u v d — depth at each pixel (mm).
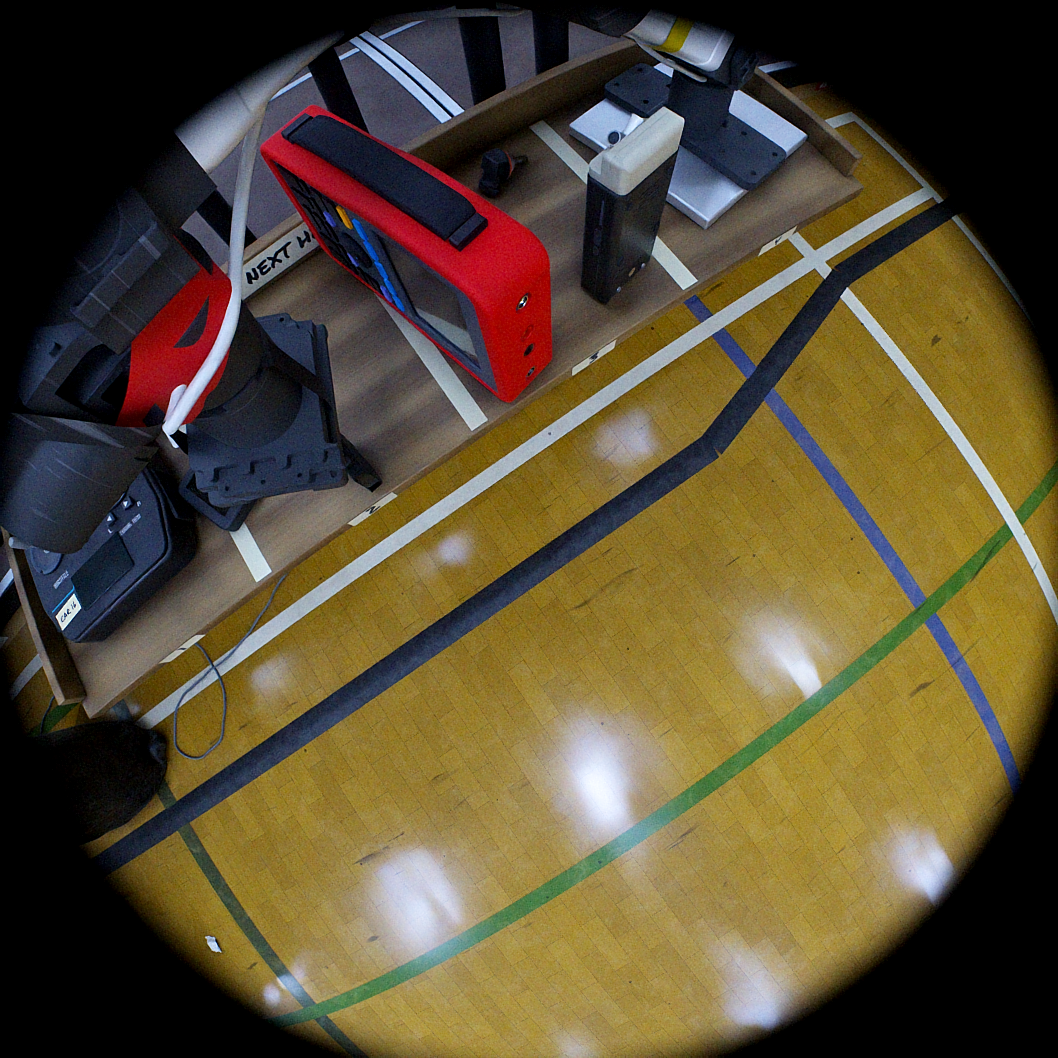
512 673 1343
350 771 1334
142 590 402
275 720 1362
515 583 1364
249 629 1398
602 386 1427
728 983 1201
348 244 362
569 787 1298
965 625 1284
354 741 1344
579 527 1377
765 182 446
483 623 1364
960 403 1362
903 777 1245
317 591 1399
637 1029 1197
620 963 1229
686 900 1242
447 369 438
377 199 289
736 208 444
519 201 457
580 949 1240
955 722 1253
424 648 1357
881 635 1298
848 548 1332
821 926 1206
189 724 1374
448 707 1341
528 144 465
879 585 1315
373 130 667
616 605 1350
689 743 1295
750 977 1199
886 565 1320
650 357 1429
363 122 401
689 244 441
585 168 457
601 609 1351
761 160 424
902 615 1300
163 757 1336
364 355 445
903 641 1292
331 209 325
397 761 1331
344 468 273
